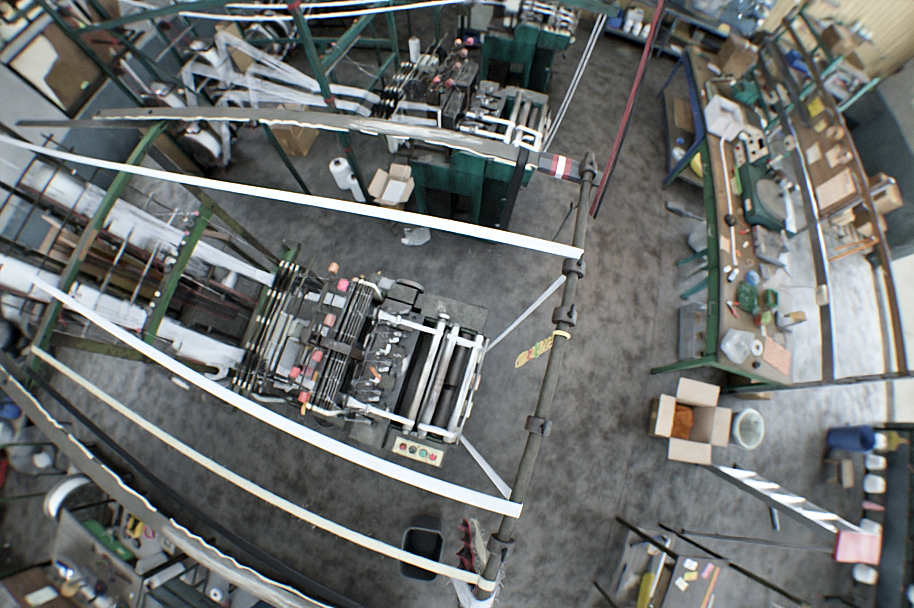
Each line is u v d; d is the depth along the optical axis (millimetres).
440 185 2097
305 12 4006
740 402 2240
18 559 1786
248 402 470
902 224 2192
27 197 1060
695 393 1992
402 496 2149
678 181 2876
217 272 2673
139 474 2143
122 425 2266
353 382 1312
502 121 1751
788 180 2939
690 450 1880
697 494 2051
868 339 2325
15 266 539
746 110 2068
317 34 3743
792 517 1169
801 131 1690
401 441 1333
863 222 2484
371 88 1939
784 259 1694
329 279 1210
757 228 1762
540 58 2470
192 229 1054
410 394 1571
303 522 2086
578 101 3189
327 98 1555
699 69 2361
